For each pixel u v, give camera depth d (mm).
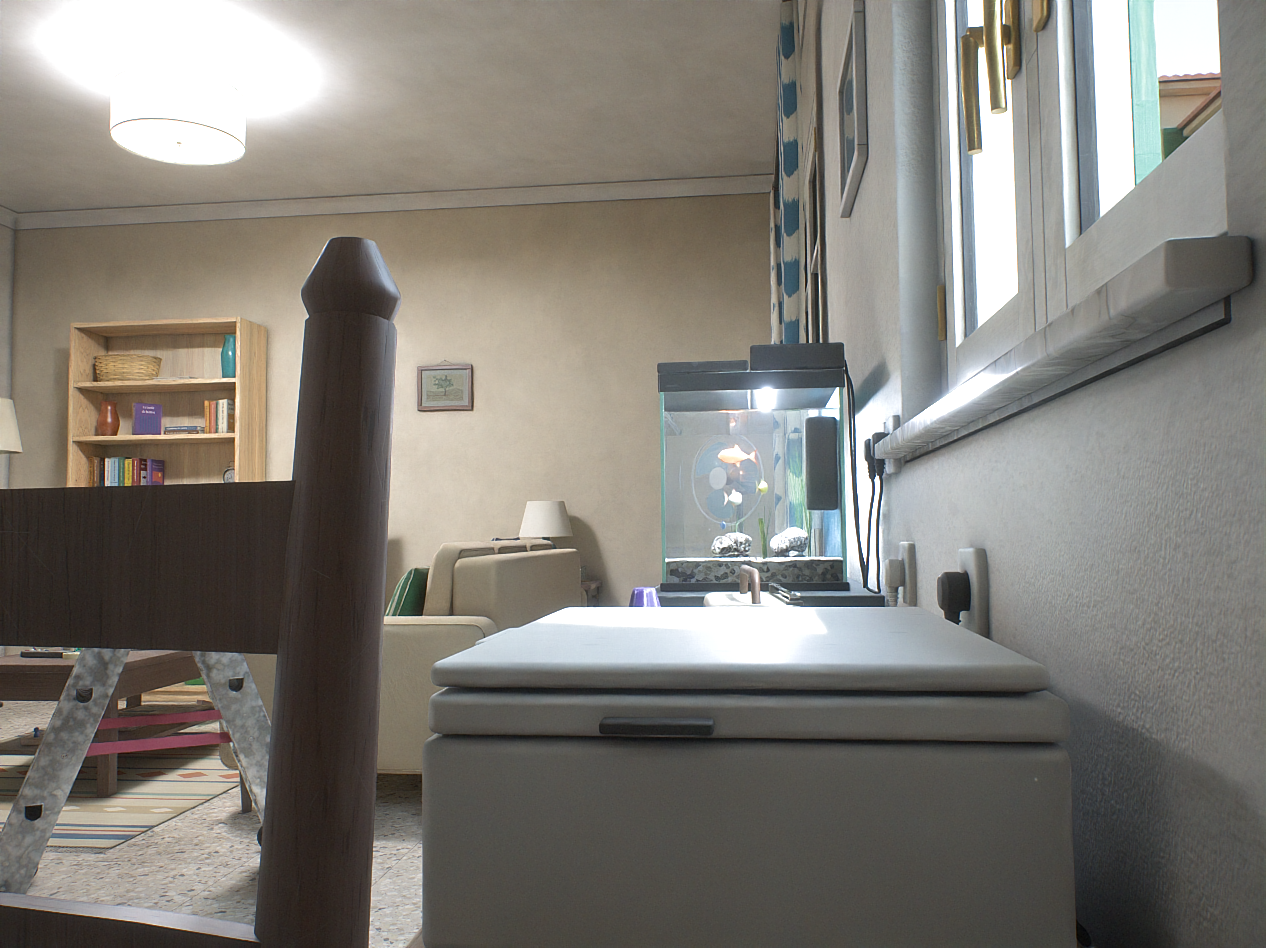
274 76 4193
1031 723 532
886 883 536
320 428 327
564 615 886
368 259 341
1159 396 531
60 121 4625
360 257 340
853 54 1822
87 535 357
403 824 3081
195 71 3869
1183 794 510
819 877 540
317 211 5765
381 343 339
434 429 5620
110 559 354
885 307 1604
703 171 5358
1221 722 467
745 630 738
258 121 4648
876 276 1711
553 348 5565
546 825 559
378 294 338
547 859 558
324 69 4135
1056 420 712
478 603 3272
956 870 532
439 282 5664
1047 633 743
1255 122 426
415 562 5590
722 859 547
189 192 5601
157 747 2362
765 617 845
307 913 300
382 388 338
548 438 5540
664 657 586
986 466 928
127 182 5432
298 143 4915
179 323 5504
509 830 561
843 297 2326
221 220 5840
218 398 5758
